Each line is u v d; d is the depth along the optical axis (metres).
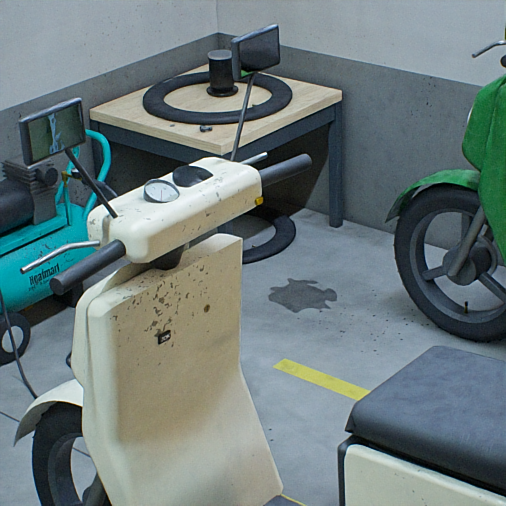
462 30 4.123
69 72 4.276
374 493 2.088
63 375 3.805
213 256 2.502
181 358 2.527
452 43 4.163
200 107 4.357
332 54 4.489
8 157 4.164
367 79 4.430
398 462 2.041
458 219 4.392
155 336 2.440
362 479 2.094
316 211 4.792
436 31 4.186
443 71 4.223
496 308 4.083
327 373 3.766
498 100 3.347
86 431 2.482
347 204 4.684
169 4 4.560
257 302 4.172
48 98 4.233
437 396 2.089
